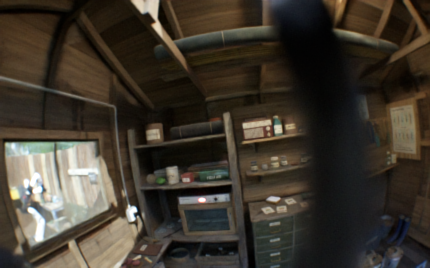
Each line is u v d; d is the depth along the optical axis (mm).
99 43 829
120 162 1079
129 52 1038
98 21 717
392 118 1269
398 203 1113
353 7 680
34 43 338
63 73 616
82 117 799
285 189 1518
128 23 816
